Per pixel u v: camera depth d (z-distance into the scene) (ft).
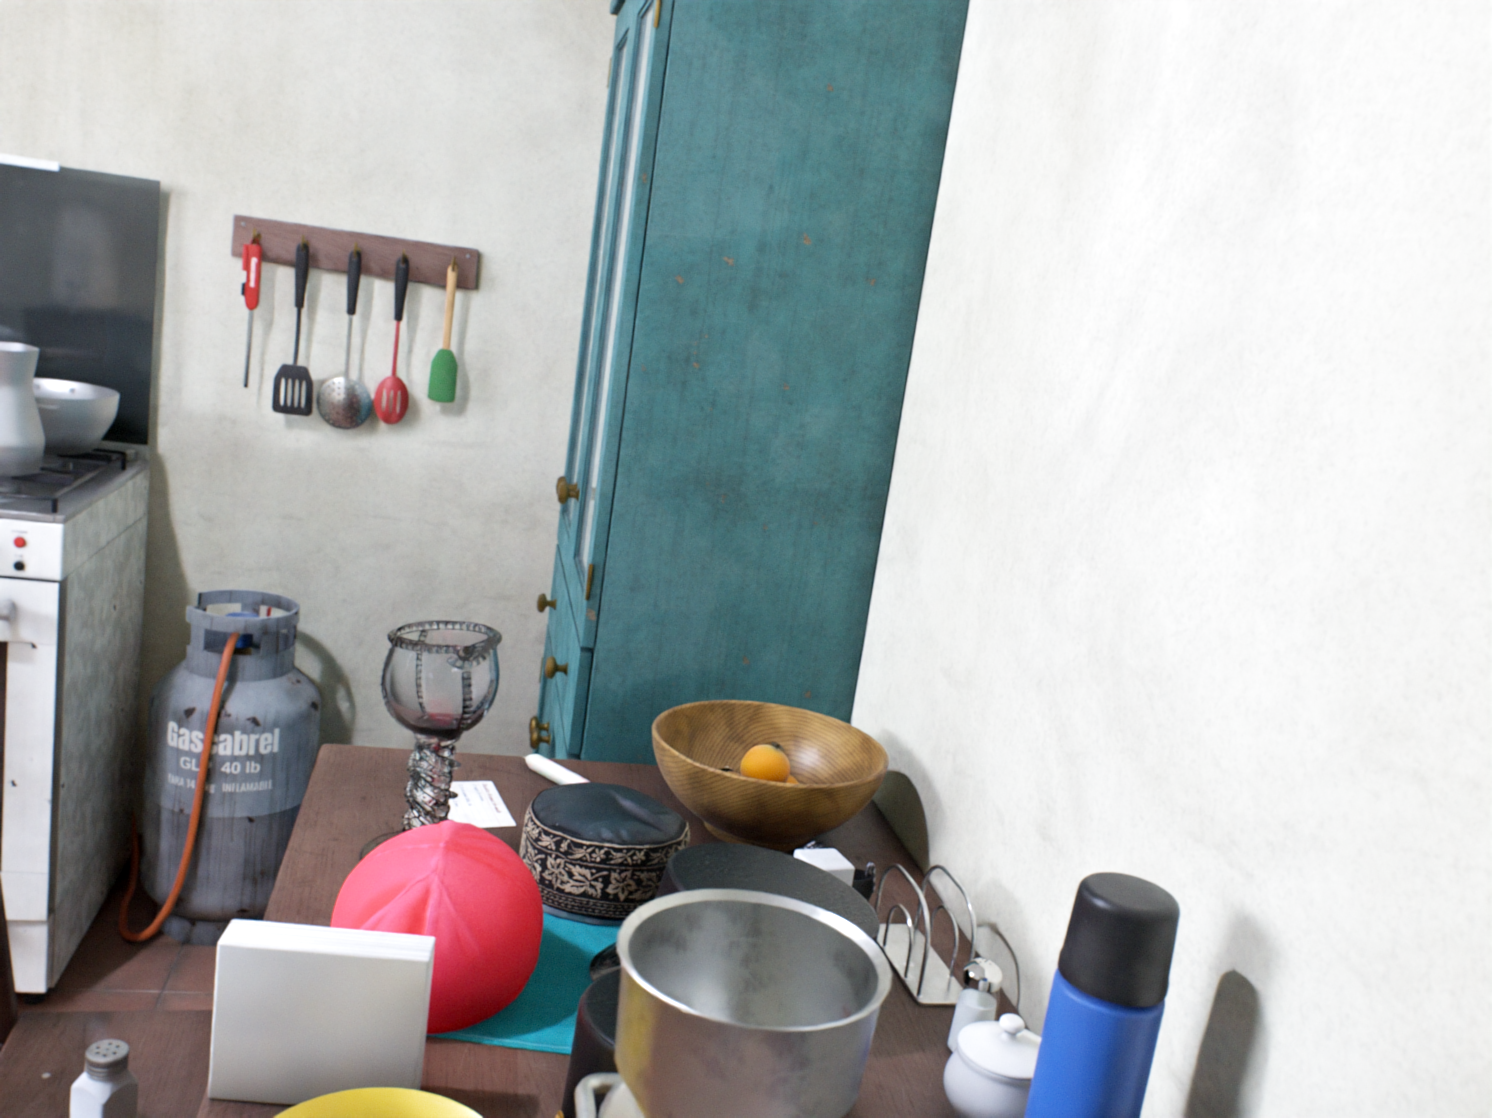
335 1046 3.203
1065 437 4.287
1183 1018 3.309
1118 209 4.078
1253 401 3.271
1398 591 2.703
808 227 5.675
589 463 6.682
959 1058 3.496
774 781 5.125
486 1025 3.666
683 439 5.786
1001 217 5.011
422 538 9.132
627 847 4.271
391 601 9.192
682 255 5.606
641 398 5.712
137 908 8.779
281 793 8.350
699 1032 1.934
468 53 8.483
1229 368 3.390
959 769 4.889
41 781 7.116
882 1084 3.667
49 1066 4.782
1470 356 2.570
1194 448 3.517
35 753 7.077
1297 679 2.996
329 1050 3.204
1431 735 2.574
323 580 9.075
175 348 8.567
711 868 3.969
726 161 5.551
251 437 8.777
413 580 9.187
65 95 8.124
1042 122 4.718
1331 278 3.016
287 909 4.130
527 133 8.657
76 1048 4.903
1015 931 4.295
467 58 8.489
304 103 8.376
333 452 8.894
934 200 5.747
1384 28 2.919
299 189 8.485
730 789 4.772
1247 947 3.081
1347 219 2.980
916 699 5.408
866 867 5.040
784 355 5.783
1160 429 3.700
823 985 2.277
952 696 5.027
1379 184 2.884
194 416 8.682
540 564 9.323
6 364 6.951
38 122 8.130
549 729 7.207
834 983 2.259
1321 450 2.991
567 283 8.920
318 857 4.493
